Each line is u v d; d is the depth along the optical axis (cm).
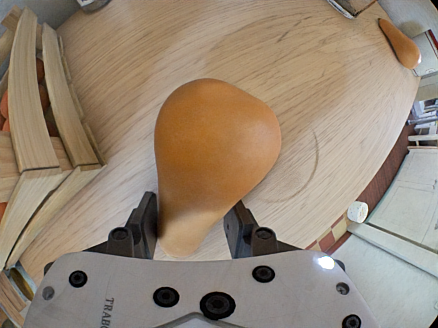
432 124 78.1
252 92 13.2
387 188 110.1
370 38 14.0
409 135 112.1
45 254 12.4
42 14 7.2
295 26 13.2
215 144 6.5
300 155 13.6
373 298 42.1
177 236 9.5
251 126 6.5
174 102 7.1
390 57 14.4
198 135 6.6
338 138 13.8
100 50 12.2
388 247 59.3
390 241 61.2
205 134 6.5
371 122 14.1
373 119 14.1
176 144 6.9
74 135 9.6
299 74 13.4
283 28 13.1
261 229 8.5
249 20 12.9
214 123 6.4
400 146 110.5
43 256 12.4
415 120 91.2
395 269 44.0
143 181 13.0
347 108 13.8
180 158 7.1
